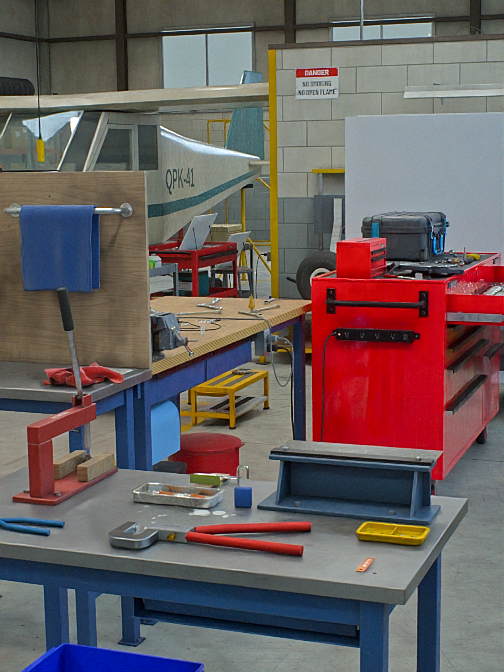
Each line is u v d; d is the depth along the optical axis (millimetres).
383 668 2213
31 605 4250
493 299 5071
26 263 3792
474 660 3732
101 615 4150
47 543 2407
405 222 6009
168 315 3956
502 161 6789
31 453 2680
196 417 7047
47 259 3764
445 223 6384
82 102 10399
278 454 2645
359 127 7034
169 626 4044
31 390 3493
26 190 3859
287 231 9750
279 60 9559
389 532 2433
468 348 5637
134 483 2843
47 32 23100
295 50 9500
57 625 3020
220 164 13591
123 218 3751
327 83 9446
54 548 2377
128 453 3795
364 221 6086
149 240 11340
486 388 6161
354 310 5220
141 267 3755
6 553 2418
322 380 5320
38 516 2590
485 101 9039
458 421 5478
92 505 2668
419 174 6958
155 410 4179
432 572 2647
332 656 3781
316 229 9468
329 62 9418
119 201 3748
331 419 5332
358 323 5222
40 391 3483
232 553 2332
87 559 2352
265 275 15845
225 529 2436
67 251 3730
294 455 2634
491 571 4527
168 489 2738
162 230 11602
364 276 5248
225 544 2357
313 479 2674
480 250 6906
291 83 9553
